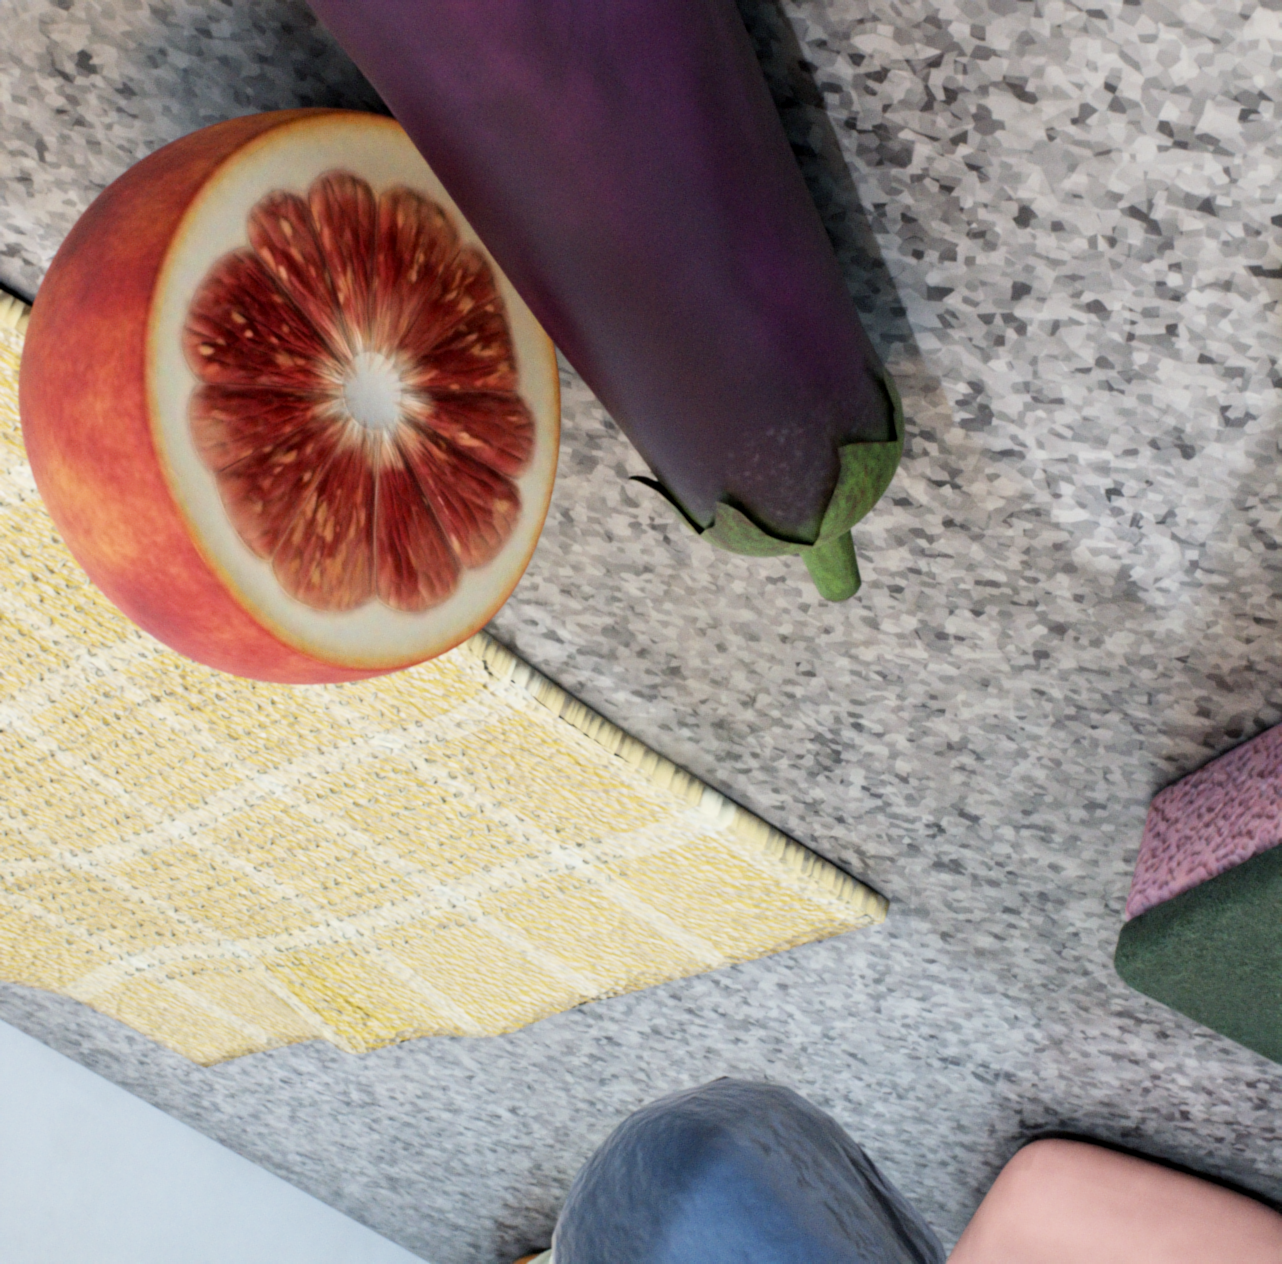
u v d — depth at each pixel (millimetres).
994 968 478
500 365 332
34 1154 694
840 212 319
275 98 335
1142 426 335
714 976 521
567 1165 643
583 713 441
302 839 519
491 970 540
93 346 295
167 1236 712
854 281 329
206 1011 617
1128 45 282
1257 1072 480
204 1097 690
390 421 318
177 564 298
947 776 425
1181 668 378
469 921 522
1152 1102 505
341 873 527
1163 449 337
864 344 311
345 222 313
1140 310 317
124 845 551
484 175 273
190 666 471
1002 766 417
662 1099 134
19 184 369
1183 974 387
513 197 274
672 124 268
